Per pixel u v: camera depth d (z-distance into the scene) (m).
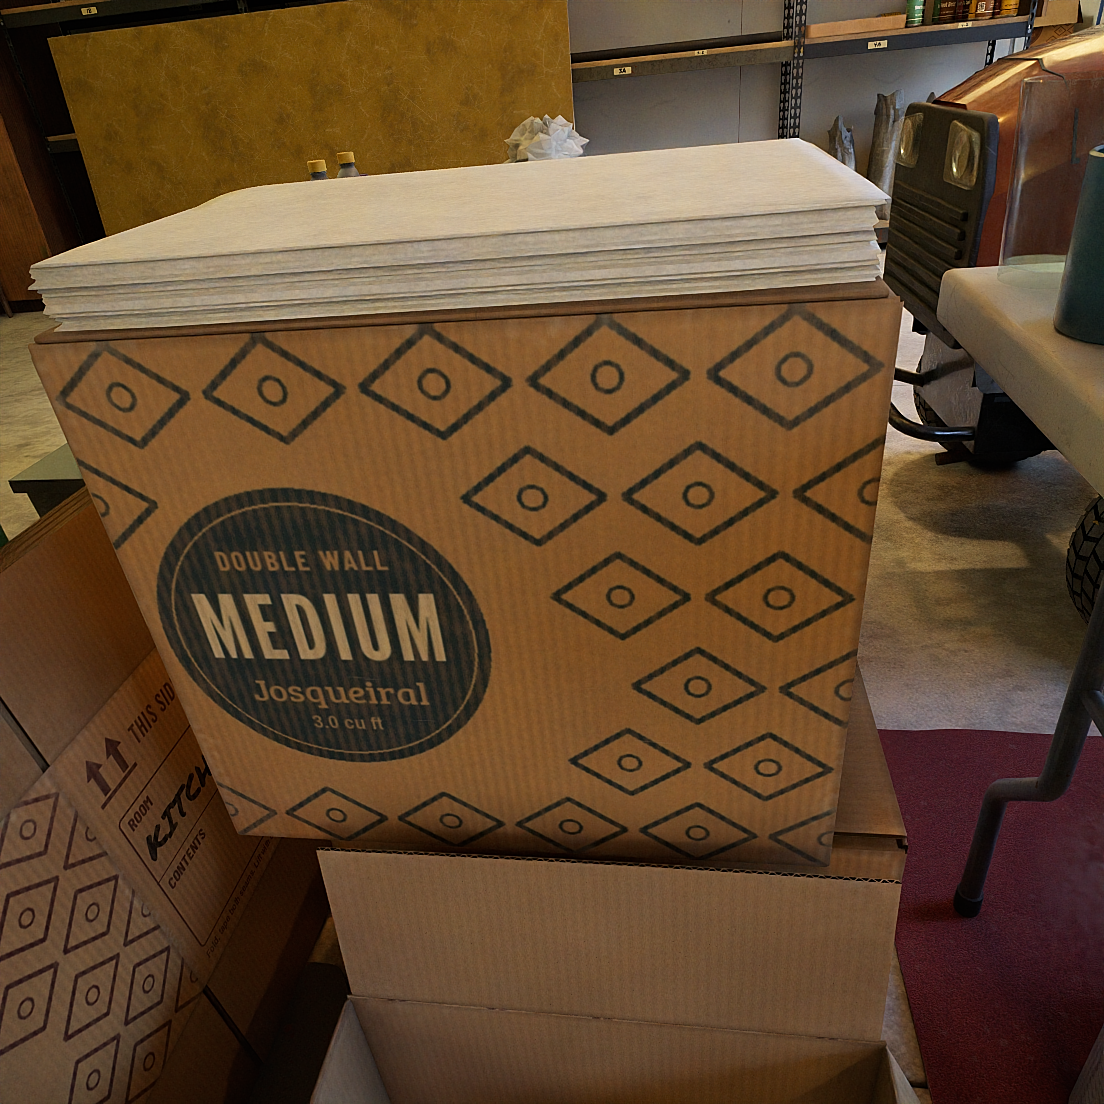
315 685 0.548
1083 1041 0.828
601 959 0.578
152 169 3.995
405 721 0.554
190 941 0.794
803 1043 0.584
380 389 0.427
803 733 0.511
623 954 0.573
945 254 1.265
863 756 0.660
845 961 0.544
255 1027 0.876
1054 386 0.436
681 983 0.575
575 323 0.394
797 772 0.529
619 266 0.388
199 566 0.507
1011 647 1.362
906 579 1.556
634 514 0.445
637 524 0.448
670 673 0.501
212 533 0.492
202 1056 0.793
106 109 3.901
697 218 0.372
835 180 0.414
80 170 4.399
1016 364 0.486
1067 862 1.003
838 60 3.876
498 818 0.593
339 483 0.461
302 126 3.808
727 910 0.542
